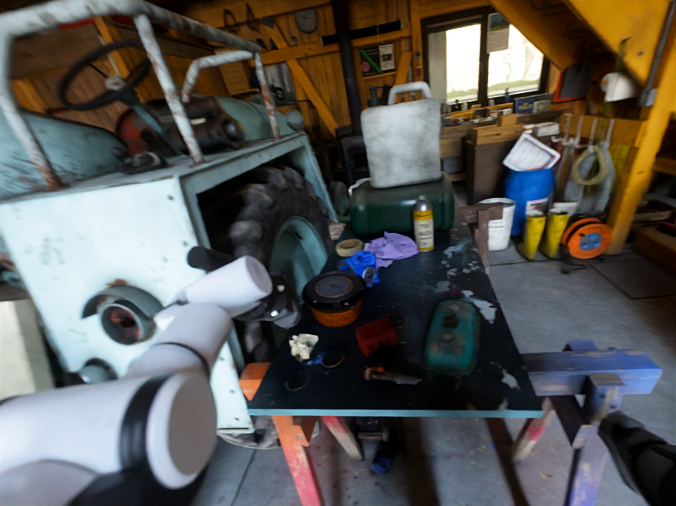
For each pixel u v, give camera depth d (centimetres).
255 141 123.7
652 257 218.1
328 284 72.4
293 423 64.5
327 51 418.3
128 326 63.8
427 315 72.5
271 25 407.1
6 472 15.5
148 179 54.9
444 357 55.7
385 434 128.5
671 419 122.2
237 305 42.0
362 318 75.3
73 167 97.0
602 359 57.0
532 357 59.9
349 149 428.1
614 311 180.1
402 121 96.5
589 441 58.1
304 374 61.9
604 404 54.2
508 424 130.4
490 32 401.7
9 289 92.1
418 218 96.1
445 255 97.8
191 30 64.1
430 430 133.2
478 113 432.8
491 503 106.7
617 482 106.6
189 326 31.3
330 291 70.0
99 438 17.0
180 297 39.7
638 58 174.2
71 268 63.3
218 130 86.1
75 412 17.8
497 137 289.3
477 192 320.7
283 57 425.6
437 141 100.8
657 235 214.8
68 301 66.2
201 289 40.5
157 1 354.6
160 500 17.4
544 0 220.5
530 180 250.8
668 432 118.2
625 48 172.1
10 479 15.0
